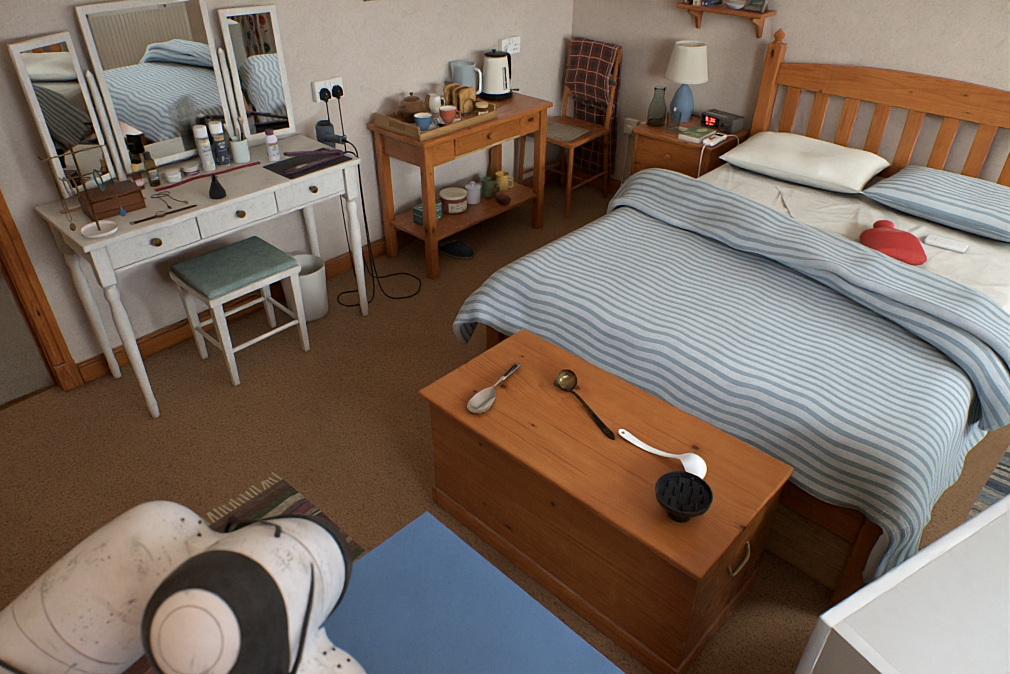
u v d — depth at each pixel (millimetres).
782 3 3357
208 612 492
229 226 2634
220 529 2267
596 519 1775
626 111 4209
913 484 1706
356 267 3173
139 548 569
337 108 3276
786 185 3182
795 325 2173
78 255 2702
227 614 494
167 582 509
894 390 1910
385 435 2638
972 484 2427
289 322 3276
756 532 1858
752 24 3494
